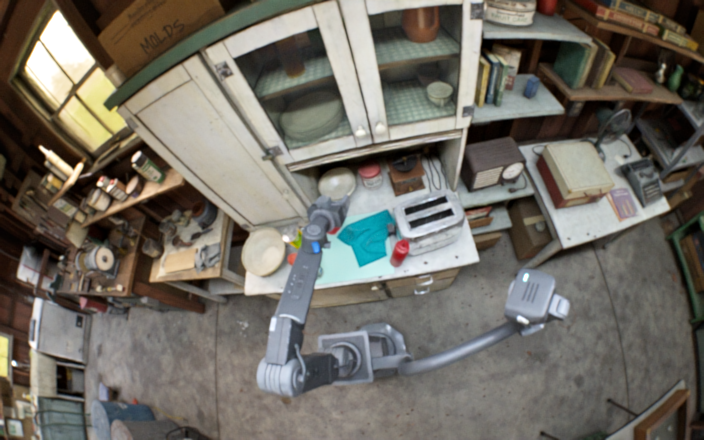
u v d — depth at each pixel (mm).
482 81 707
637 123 993
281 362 386
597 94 665
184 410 1502
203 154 726
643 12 317
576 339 1257
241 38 434
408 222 880
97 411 964
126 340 1942
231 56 467
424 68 838
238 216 1070
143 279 1431
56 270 1829
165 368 1729
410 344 1557
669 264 1169
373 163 1133
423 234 843
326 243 730
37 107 518
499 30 506
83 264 1138
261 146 741
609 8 366
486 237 1597
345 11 420
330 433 1329
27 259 1341
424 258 989
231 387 1588
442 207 872
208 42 416
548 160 1024
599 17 417
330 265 1054
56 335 1477
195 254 1247
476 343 419
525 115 765
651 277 1210
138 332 1970
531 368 1269
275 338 417
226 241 1324
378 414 1355
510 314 330
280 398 1506
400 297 1732
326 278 1029
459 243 986
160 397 1576
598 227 924
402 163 1098
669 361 796
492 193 1151
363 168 1130
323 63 651
